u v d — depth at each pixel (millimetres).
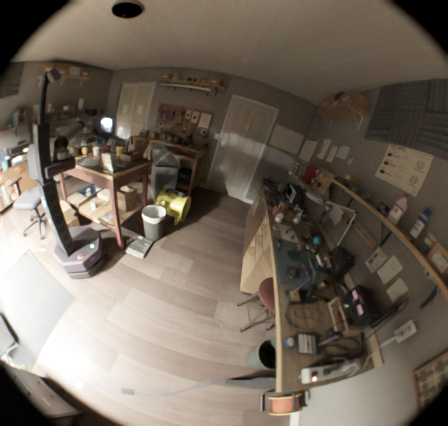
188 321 1074
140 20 474
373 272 660
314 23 381
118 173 994
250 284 1355
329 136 1625
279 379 324
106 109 2461
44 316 468
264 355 962
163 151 2085
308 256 965
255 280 1316
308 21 385
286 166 2859
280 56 1051
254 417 481
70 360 375
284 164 2845
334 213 1255
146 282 1228
